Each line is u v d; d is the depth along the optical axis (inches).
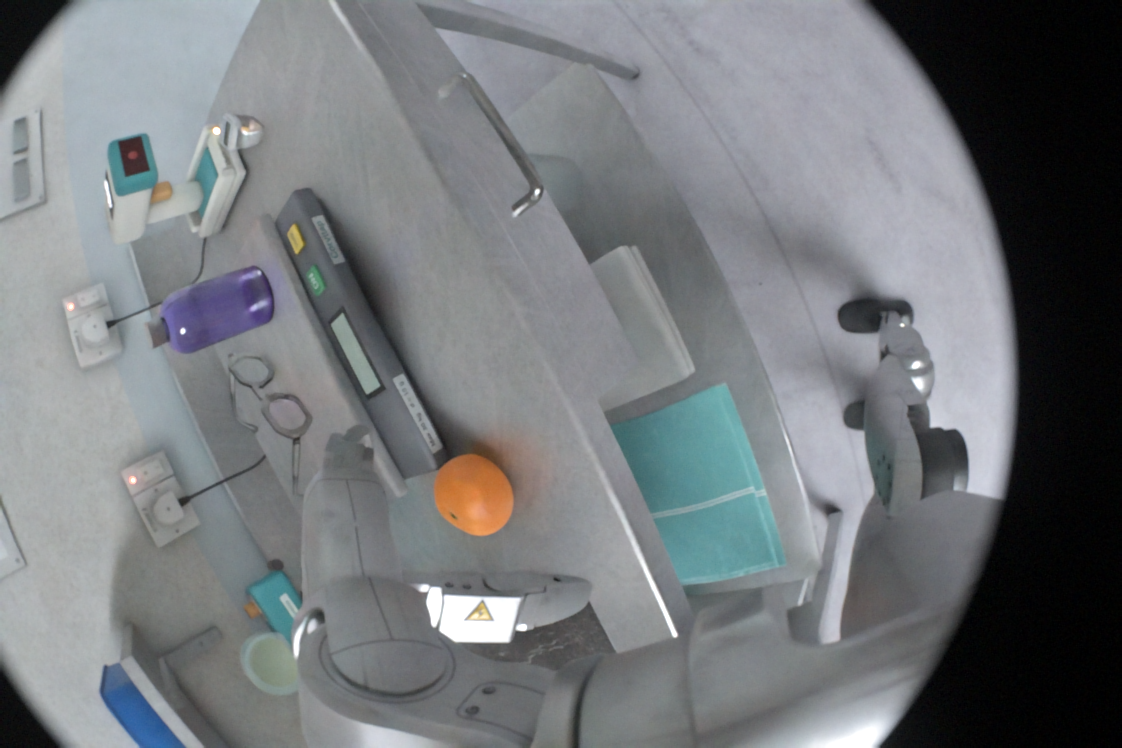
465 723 4.33
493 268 13.41
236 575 26.96
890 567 3.21
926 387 19.50
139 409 26.22
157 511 23.33
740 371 34.02
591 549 14.75
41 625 17.32
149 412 26.62
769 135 32.79
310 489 8.83
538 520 15.85
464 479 14.95
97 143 27.40
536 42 26.65
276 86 16.69
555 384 13.48
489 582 8.32
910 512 3.51
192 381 28.43
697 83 34.96
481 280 13.80
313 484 8.82
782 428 32.90
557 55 29.41
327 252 16.35
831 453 38.47
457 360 15.59
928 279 26.77
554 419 13.91
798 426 40.36
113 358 25.83
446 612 7.79
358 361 16.99
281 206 19.17
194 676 22.65
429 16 20.03
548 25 41.15
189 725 15.19
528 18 42.04
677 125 38.09
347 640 5.34
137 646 17.25
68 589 19.54
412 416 16.48
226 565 26.79
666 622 13.70
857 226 30.37
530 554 16.76
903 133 23.64
